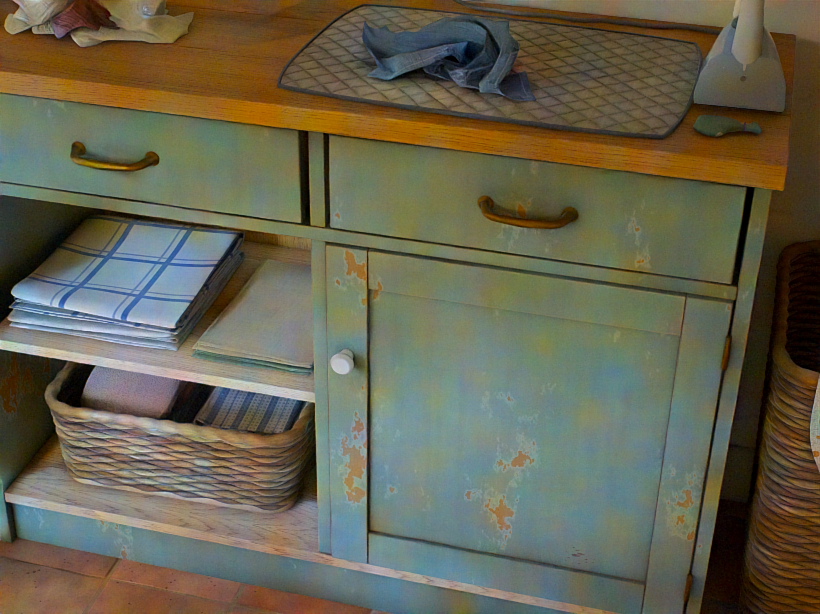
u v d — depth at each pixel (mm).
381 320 1875
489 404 1899
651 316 1754
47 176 1889
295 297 2201
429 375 1901
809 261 2118
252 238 2395
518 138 1651
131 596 2195
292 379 2027
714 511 1888
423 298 1839
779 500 1912
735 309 1722
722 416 1807
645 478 1894
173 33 1902
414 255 1808
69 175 1879
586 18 2002
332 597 2187
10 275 2159
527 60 1844
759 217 1650
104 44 1888
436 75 1770
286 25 1970
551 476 1935
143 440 2170
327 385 1959
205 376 2036
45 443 2361
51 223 2266
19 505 2268
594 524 1959
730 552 2316
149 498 2237
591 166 1645
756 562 2001
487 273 1785
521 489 1961
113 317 2069
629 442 1870
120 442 2179
